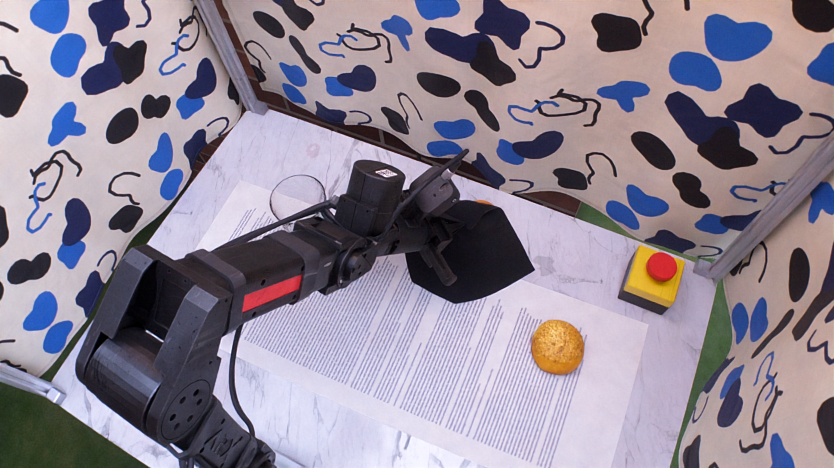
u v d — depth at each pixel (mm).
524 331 774
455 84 749
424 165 919
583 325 772
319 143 956
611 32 570
